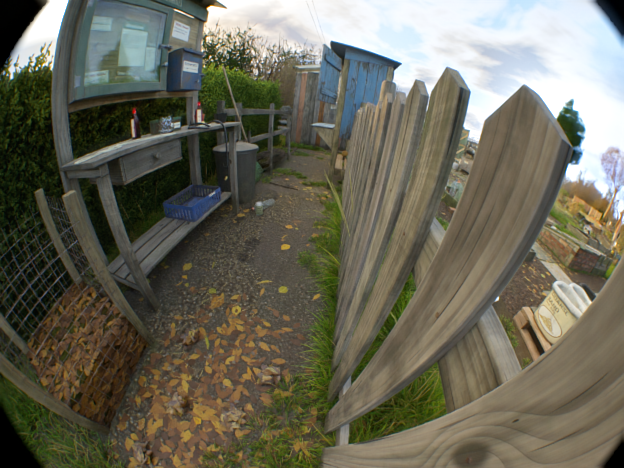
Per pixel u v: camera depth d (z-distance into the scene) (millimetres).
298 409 639
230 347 821
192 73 1001
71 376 268
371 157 655
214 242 1448
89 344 410
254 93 3086
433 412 551
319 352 813
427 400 630
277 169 3127
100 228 995
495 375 84
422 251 239
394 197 335
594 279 1613
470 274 122
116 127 901
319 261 1427
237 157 1732
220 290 1091
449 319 135
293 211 2000
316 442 533
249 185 1985
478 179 122
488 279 102
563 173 56
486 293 103
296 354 852
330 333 933
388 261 320
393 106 387
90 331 451
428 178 210
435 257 177
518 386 55
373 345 883
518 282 1434
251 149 1773
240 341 857
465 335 129
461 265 134
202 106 1790
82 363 336
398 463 116
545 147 59
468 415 78
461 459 60
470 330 125
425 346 158
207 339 825
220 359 762
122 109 836
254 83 2985
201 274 1165
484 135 112
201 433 472
